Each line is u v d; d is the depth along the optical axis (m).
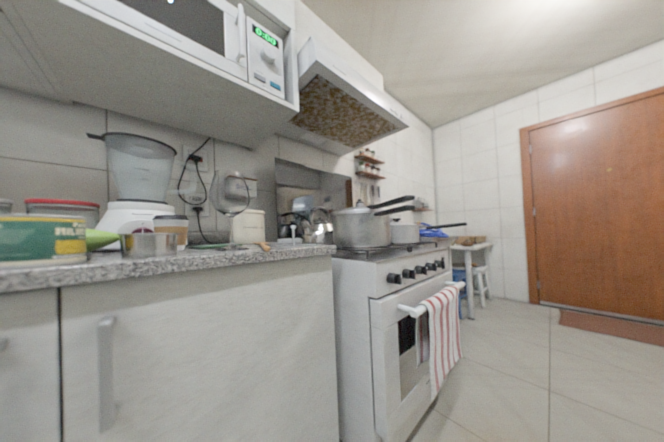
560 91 1.681
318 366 0.495
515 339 1.247
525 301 1.864
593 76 1.556
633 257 1.441
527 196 1.832
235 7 0.532
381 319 0.489
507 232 1.949
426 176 2.288
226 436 0.354
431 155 2.413
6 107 0.517
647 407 0.759
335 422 0.525
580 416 0.729
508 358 1.066
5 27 0.369
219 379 0.350
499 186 1.988
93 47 0.412
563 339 1.234
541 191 1.775
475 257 2.147
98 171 0.619
